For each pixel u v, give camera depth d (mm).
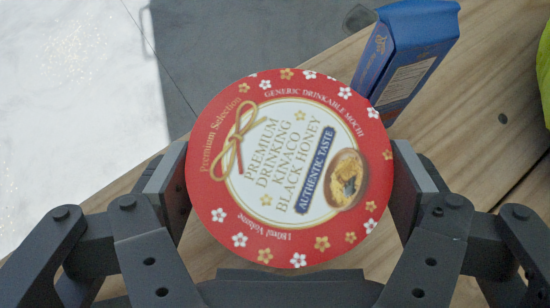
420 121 245
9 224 1090
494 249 85
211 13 1333
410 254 68
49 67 1277
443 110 248
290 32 1302
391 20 136
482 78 256
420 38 137
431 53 147
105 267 95
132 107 1216
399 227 114
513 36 270
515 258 83
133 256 70
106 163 1155
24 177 1141
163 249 72
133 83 1245
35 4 1386
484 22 273
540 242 74
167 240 75
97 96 1232
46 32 1331
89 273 94
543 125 244
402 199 111
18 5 1391
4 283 68
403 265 66
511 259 84
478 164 235
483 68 259
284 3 1345
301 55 1271
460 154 238
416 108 248
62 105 1224
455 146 239
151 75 1253
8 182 1136
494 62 261
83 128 1195
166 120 1199
